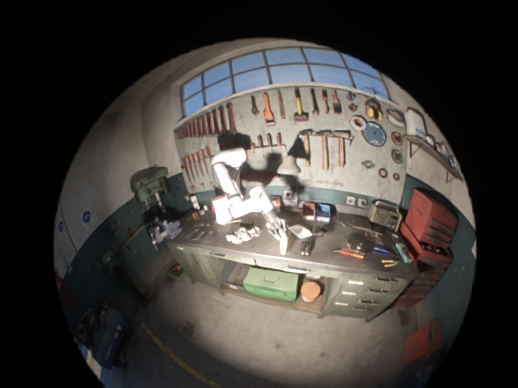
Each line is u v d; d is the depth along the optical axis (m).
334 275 0.795
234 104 0.676
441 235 0.380
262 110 0.693
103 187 0.712
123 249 1.297
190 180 1.371
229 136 0.887
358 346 0.901
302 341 1.105
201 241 1.005
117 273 1.075
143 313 1.379
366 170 0.758
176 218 2.020
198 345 1.123
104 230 0.910
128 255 1.397
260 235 0.964
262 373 0.892
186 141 1.017
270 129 0.809
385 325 0.947
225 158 0.718
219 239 0.991
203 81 0.501
